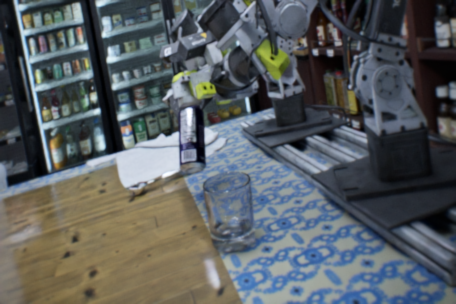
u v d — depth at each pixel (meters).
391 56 0.627
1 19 3.098
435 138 0.733
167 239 0.745
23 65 3.240
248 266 0.610
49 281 0.703
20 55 3.232
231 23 0.666
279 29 0.645
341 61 2.573
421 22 1.616
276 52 0.650
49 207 1.063
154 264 0.674
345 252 0.586
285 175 0.901
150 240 0.757
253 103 3.583
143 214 0.877
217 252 0.662
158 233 0.776
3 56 3.349
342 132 0.979
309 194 0.786
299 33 0.642
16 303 0.661
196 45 0.747
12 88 3.136
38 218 1.006
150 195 0.973
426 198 0.595
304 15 0.635
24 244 0.877
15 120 3.727
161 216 0.845
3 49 3.140
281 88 1.062
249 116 1.493
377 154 0.653
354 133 0.957
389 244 0.579
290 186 0.841
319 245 0.618
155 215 0.857
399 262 0.538
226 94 0.744
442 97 1.651
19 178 3.159
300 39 2.835
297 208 0.745
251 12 0.649
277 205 0.775
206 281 0.595
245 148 1.149
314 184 0.808
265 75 1.098
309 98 2.647
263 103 3.616
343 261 0.568
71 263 0.745
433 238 0.516
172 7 3.406
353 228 0.640
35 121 3.277
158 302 0.575
